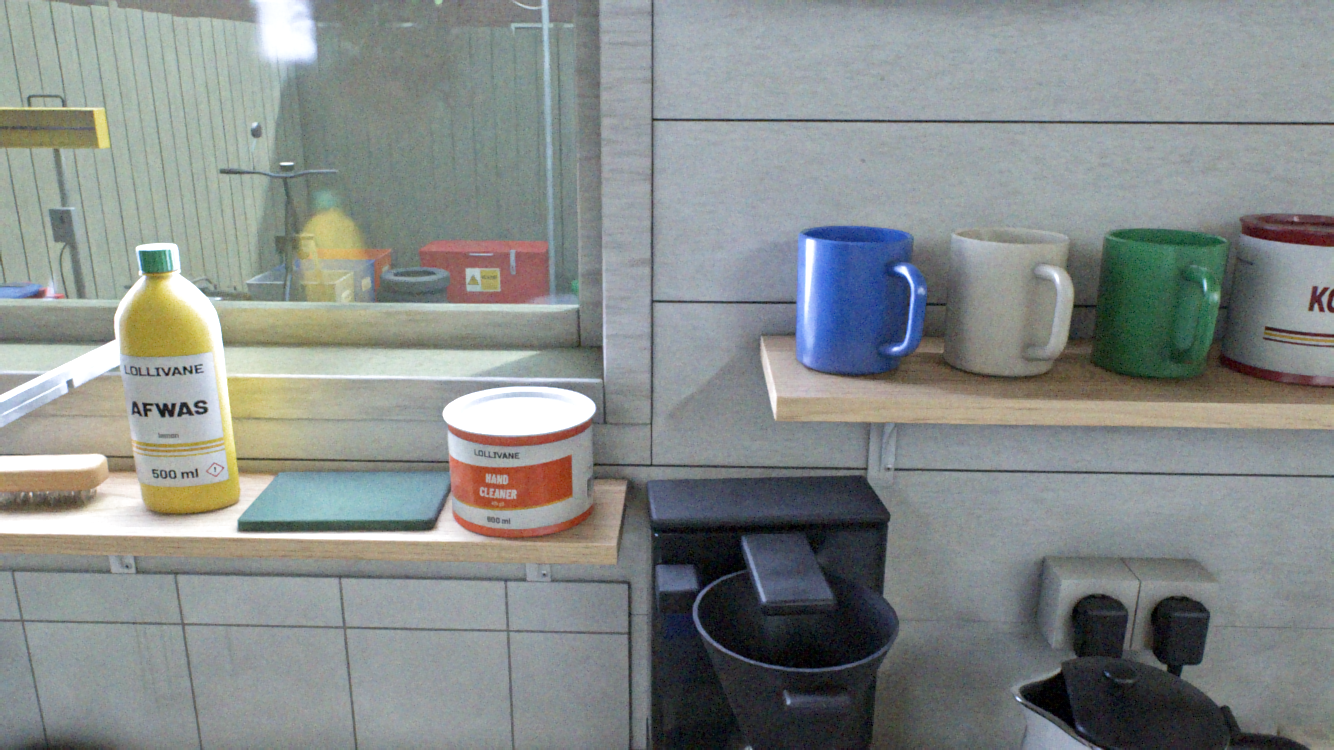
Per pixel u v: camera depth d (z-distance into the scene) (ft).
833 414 2.225
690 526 2.450
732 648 2.336
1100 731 2.191
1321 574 2.904
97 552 2.531
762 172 2.627
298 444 2.890
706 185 2.642
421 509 2.596
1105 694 2.302
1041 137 2.579
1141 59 2.517
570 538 2.506
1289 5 2.470
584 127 2.934
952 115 2.570
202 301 2.534
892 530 2.908
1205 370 2.376
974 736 3.099
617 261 2.686
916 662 3.031
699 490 2.606
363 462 2.899
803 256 2.360
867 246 2.261
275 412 2.842
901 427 2.818
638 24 2.511
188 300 2.501
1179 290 2.269
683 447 2.856
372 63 2.938
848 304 2.306
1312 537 2.872
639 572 2.972
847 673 2.023
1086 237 2.649
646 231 2.660
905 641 3.011
